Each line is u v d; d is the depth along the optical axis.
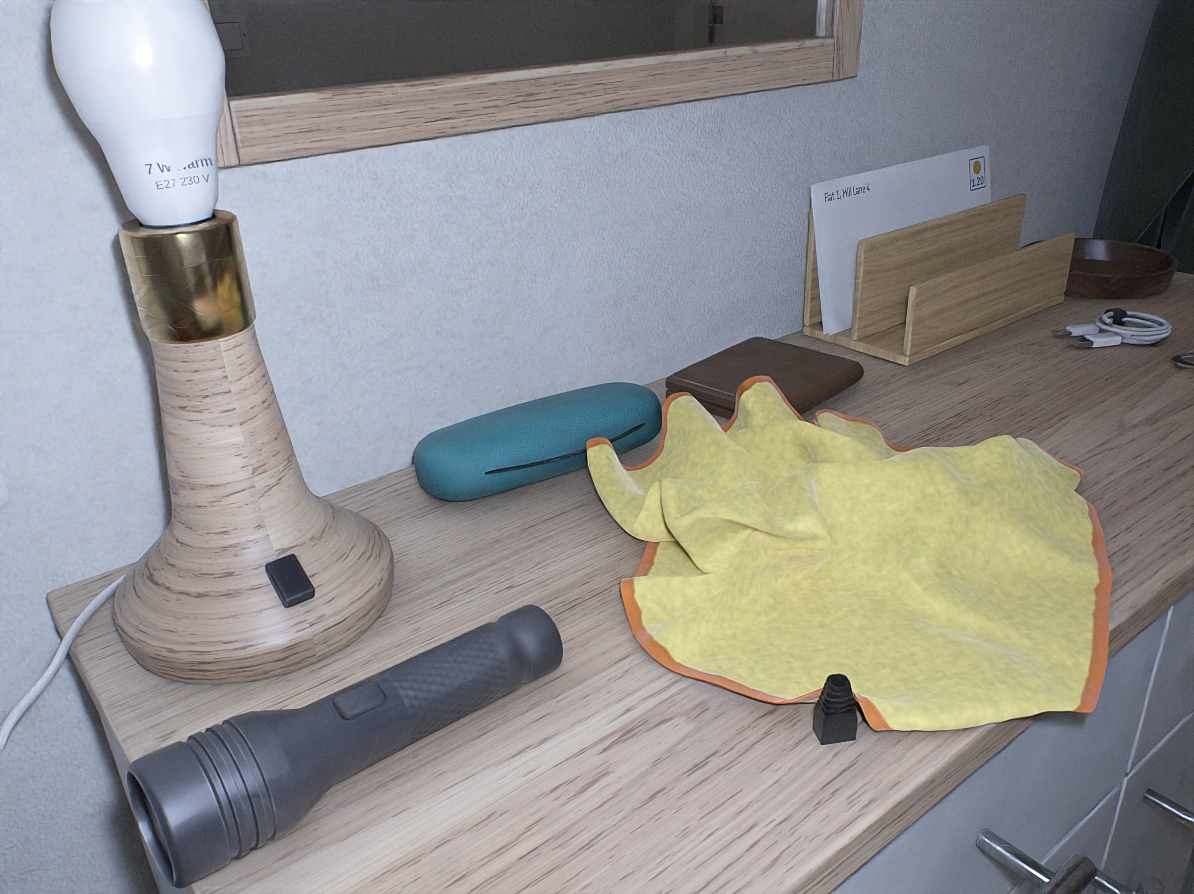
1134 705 0.531
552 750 0.375
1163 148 0.943
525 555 0.501
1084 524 0.495
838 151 0.778
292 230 0.523
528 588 0.474
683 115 0.666
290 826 0.331
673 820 0.342
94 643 0.448
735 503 0.454
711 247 0.724
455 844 0.336
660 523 0.492
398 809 0.351
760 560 0.442
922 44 0.800
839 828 0.336
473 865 0.328
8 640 0.500
